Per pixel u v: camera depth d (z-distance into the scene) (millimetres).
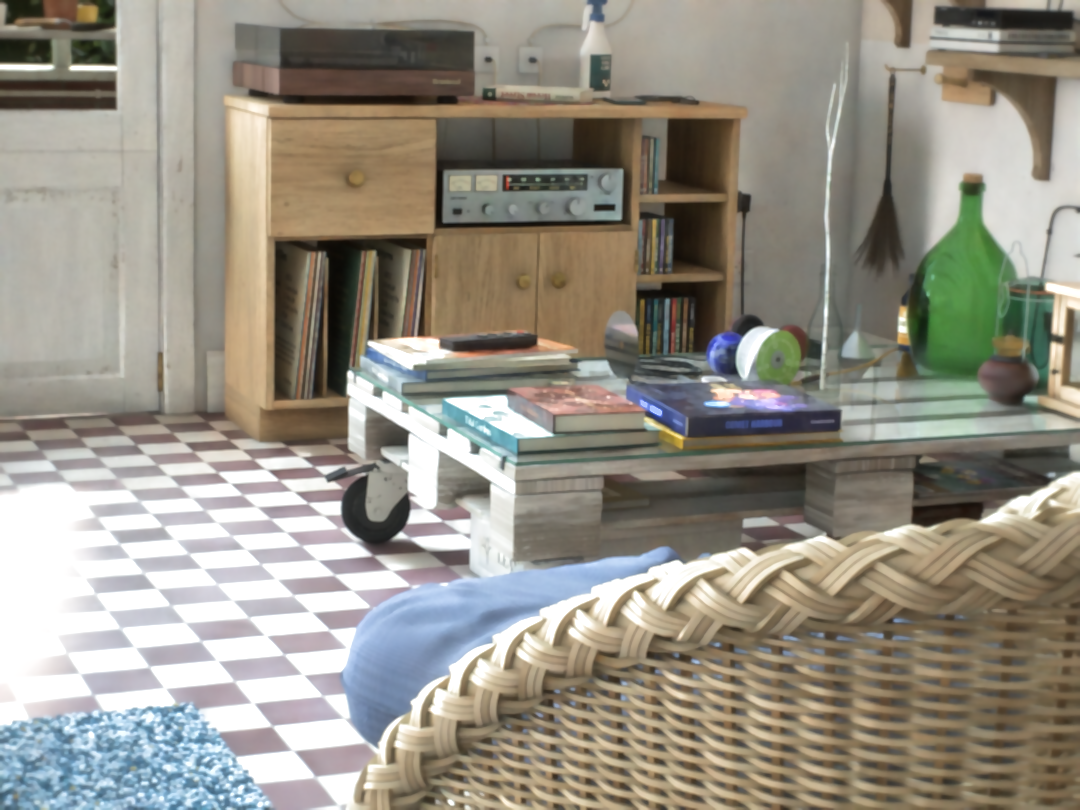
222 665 3210
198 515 4081
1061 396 3660
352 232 4636
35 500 4160
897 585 1151
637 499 3439
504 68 5151
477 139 5159
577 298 4861
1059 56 4469
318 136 4570
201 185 4931
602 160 5030
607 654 1290
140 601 3520
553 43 5186
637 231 4910
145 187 4887
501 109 4707
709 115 4895
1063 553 1133
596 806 1340
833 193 5544
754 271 5501
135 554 3800
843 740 1212
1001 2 4925
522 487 3179
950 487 3625
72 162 4816
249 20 4903
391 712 1636
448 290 4742
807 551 1180
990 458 3857
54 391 4895
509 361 3723
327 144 4581
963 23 4640
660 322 4998
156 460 4524
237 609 3491
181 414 4995
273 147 4538
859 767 1215
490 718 1369
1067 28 4585
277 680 3149
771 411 3331
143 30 4821
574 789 1356
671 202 5266
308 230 4599
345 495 3886
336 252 4831
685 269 5066
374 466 3886
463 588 1731
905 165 5328
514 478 3171
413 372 3701
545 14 5165
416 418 3563
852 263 5581
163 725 2925
